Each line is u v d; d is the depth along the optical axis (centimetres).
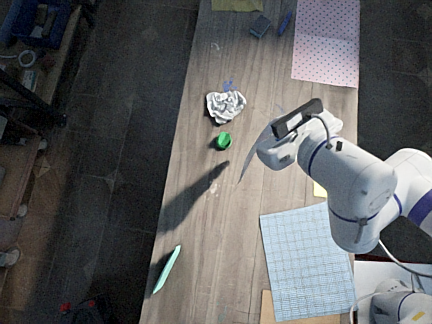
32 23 186.6
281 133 55.2
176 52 206.8
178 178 106.0
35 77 169.5
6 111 193.2
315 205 102.3
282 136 55.5
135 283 166.9
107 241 173.0
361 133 190.8
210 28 122.8
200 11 125.1
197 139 109.8
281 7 125.6
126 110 195.1
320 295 95.2
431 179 52.3
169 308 94.6
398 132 191.0
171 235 100.7
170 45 208.3
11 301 164.6
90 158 186.4
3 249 171.9
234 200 103.9
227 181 105.7
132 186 181.7
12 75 175.9
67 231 174.6
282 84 115.9
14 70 176.5
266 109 113.0
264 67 117.8
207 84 115.9
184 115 112.4
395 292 89.3
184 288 96.3
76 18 188.5
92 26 212.0
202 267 98.0
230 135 110.2
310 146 51.8
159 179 182.9
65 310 149.1
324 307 94.0
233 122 111.6
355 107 113.3
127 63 204.6
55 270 168.8
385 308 91.7
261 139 74.3
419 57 205.7
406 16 214.6
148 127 192.0
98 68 203.5
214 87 115.5
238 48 120.2
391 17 214.5
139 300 164.6
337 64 118.1
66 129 191.9
